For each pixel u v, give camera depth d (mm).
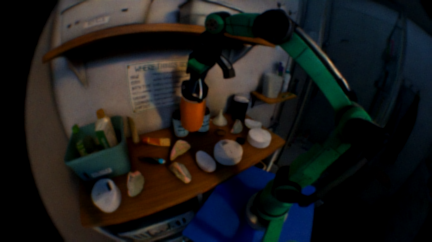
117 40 282
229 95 774
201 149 519
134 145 443
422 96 429
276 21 147
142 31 213
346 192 1182
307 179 232
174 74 506
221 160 464
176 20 394
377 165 1072
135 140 426
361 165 141
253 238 296
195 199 455
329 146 194
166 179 363
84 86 242
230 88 753
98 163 227
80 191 161
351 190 1199
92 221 117
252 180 507
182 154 475
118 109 395
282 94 948
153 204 275
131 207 236
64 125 198
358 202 1008
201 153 462
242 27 177
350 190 1201
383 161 955
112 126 335
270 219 291
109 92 342
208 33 205
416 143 542
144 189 305
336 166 1483
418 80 449
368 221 711
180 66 506
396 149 772
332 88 180
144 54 384
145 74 421
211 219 339
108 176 266
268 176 534
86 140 209
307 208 398
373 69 987
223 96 748
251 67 779
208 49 226
